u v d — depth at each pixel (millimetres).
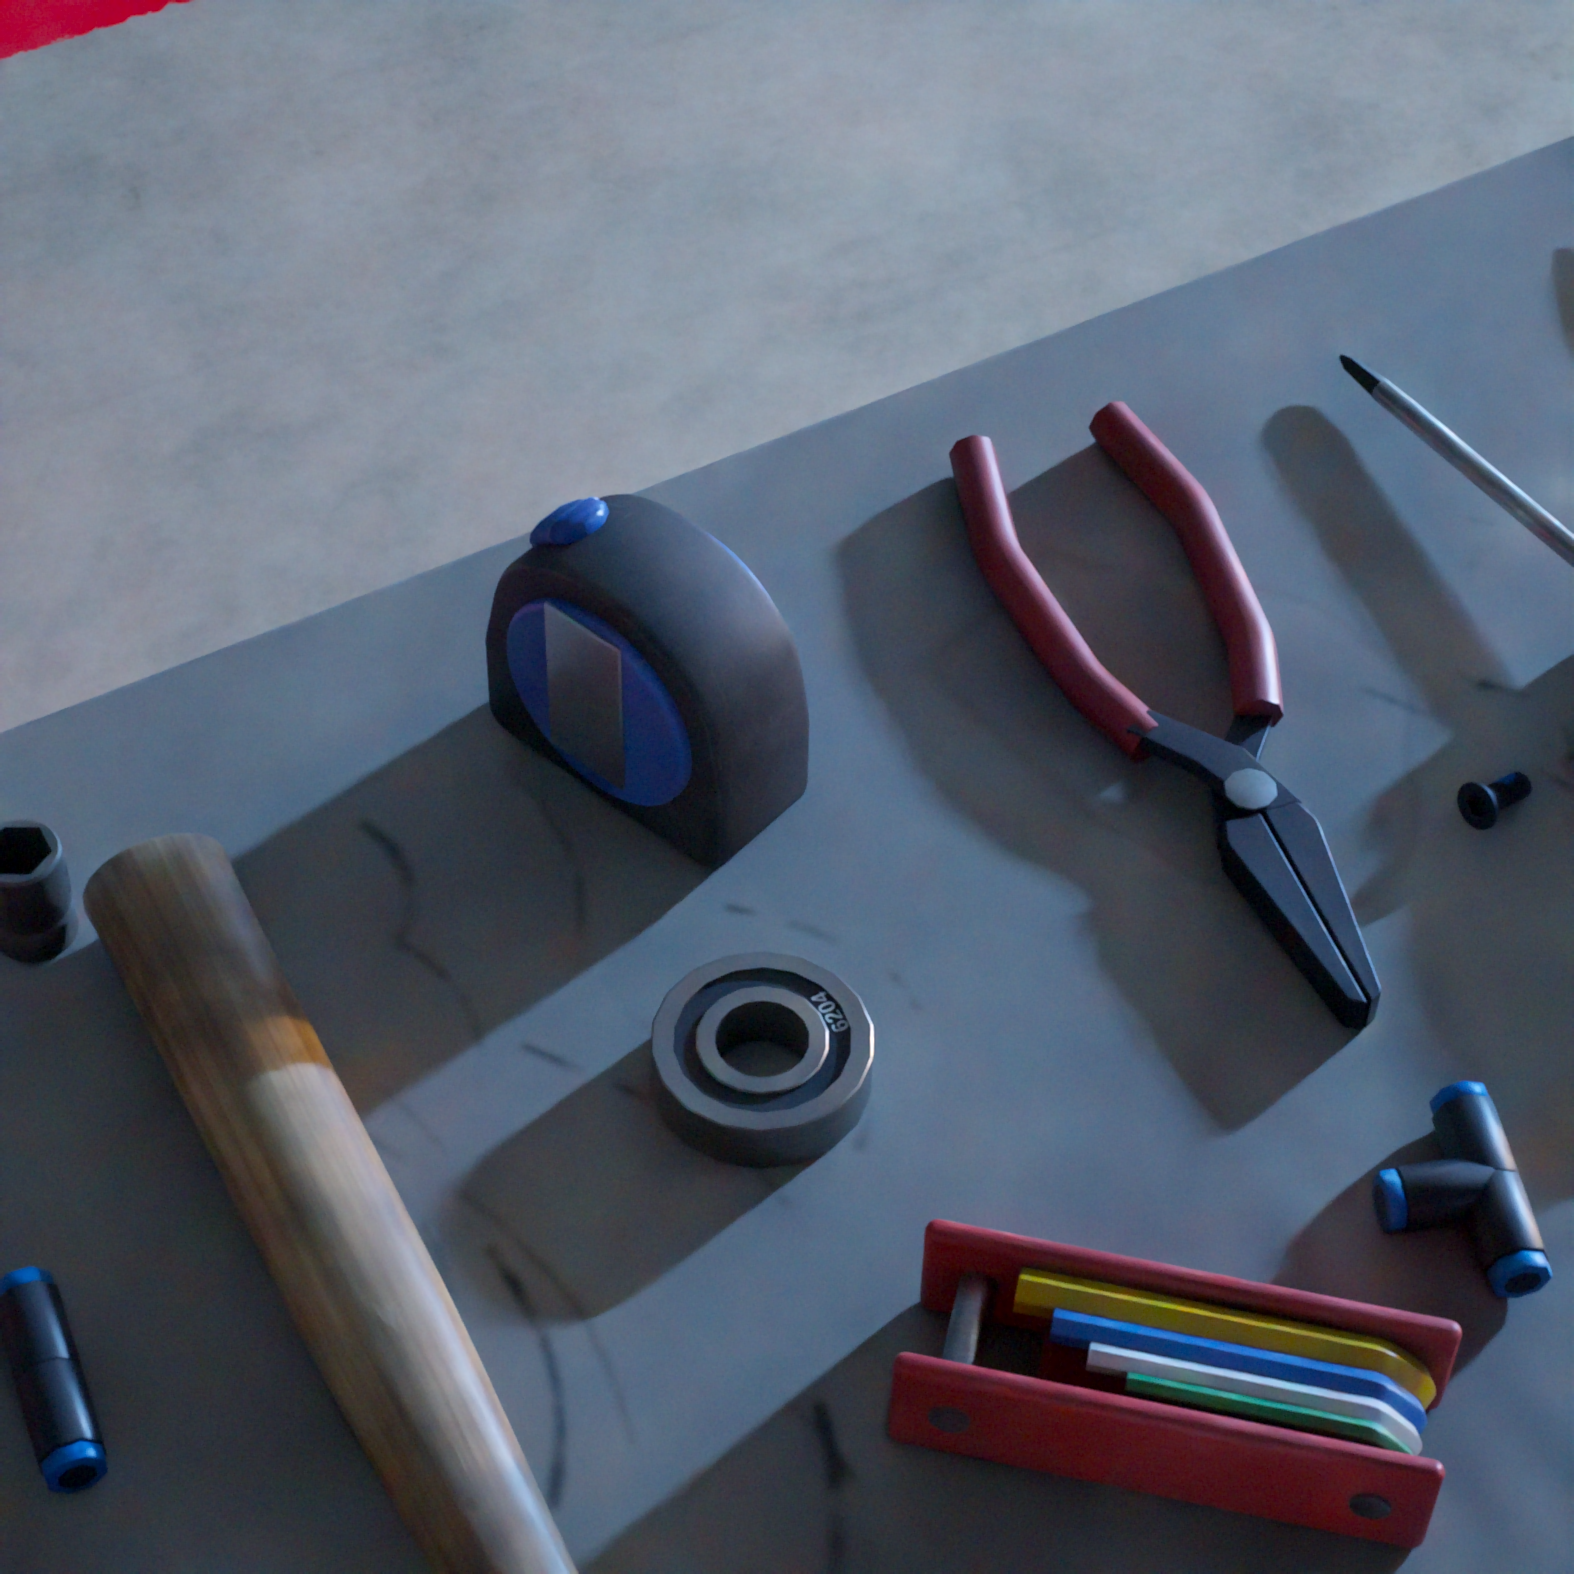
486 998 754
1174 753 789
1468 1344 701
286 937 764
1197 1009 754
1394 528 850
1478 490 858
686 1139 728
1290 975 761
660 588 743
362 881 774
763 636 749
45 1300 689
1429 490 858
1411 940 767
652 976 758
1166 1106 738
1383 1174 713
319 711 807
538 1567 642
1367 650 823
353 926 766
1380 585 837
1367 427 872
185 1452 681
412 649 820
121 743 800
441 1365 668
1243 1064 745
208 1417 686
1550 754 803
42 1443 670
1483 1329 703
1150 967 762
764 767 763
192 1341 698
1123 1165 728
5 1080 738
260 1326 700
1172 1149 731
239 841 781
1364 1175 727
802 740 770
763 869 778
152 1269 708
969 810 790
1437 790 795
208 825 784
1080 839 785
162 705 807
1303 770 799
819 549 843
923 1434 679
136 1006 737
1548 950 766
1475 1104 722
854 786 794
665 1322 702
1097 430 860
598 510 755
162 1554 667
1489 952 765
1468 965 763
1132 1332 670
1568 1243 717
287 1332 699
